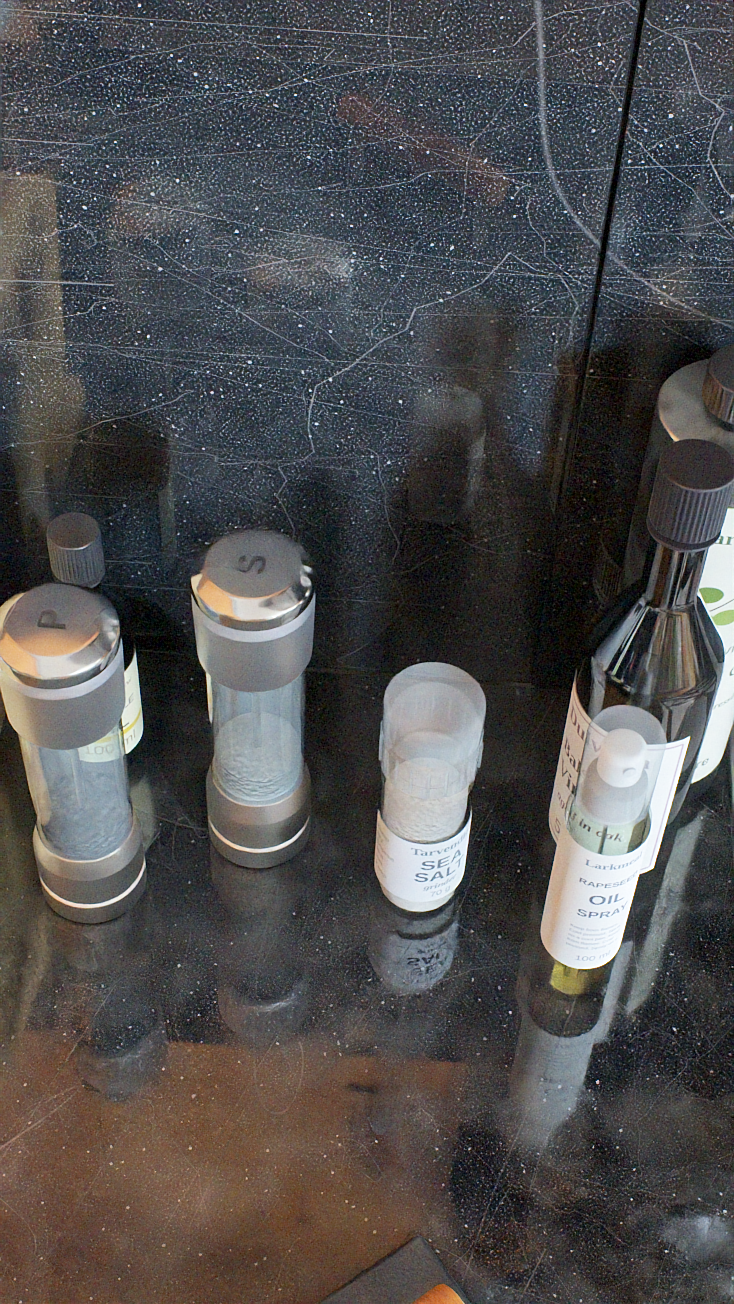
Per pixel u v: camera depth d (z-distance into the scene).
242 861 0.903
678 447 0.709
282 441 0.864
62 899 0.872
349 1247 0.781
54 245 0.783
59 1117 0.816
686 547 0.720
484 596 0.939
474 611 0.949
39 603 0.752
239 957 0.873
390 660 0.984
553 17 0.685
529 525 0.897
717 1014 0.862
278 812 0.875
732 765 0.956
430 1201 0.796
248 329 0.812
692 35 0.687
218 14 0.693
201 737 0.961
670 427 0.763
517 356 0.814
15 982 0.860
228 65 0.710
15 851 0.909
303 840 0.911
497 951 0.881
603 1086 0.835
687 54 0.693
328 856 0.914
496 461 0.865
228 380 0.836
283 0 0.687
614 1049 0.848
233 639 0.769
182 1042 0.842
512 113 0.718
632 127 0.719
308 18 0.692
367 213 0.759
